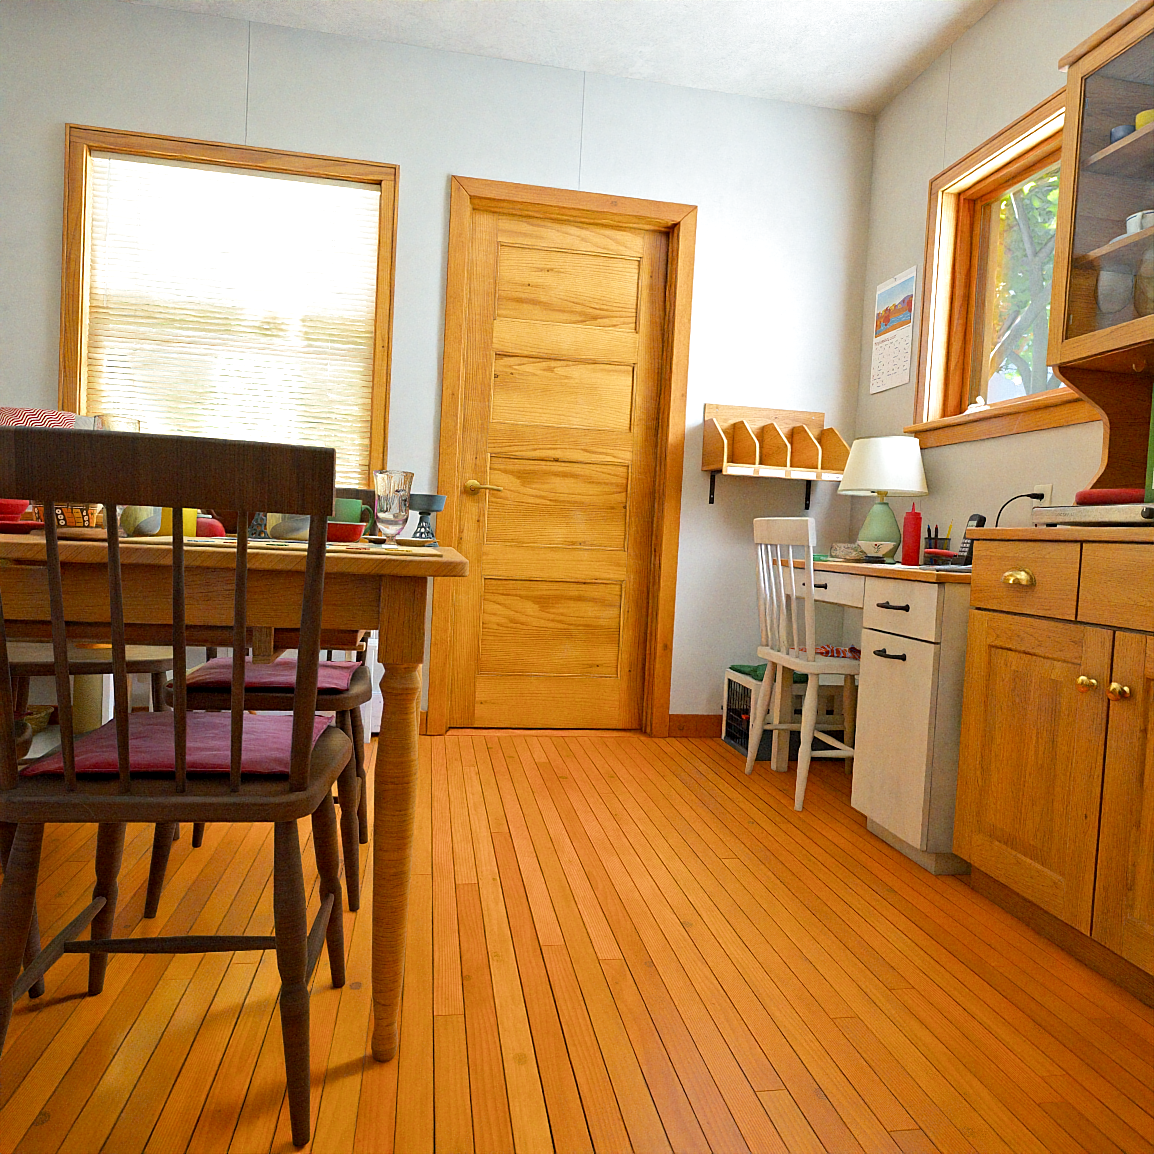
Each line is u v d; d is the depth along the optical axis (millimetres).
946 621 2051
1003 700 1865
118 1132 1081
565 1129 1129
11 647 2059
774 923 1778
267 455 982
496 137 3191
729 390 3398
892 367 3230
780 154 3388
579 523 3411
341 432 3178
